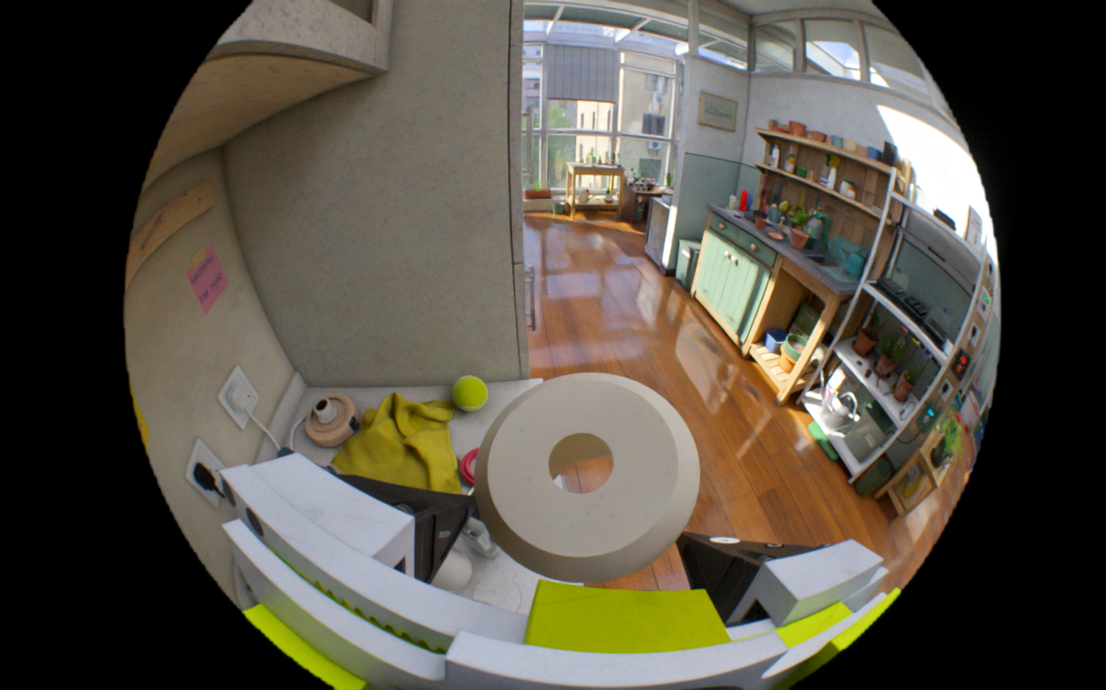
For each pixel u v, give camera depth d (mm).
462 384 518
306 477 52
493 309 521
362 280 445
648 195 3934
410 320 504
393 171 365
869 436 984
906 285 958
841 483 1030
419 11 238
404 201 393
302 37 98
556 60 3487
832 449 1201
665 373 1835
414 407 496
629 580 863
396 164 360
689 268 2573
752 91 1891
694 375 1816
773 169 1762
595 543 84
